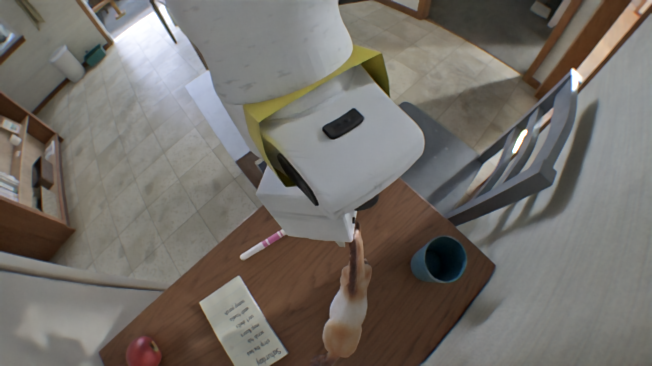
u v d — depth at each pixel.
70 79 2.344
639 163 0.170
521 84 1.582
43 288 0.392
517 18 2.026
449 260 0.374
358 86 0.127
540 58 1.360
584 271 0.176
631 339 0.085
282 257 0.447
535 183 0.328
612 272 0.138
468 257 0.407
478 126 1.445
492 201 0.445
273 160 0.138
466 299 0.375
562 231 0.266
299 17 0.089
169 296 0.429
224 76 0.109
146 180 1.529
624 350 0.085
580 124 0.413
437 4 2.158
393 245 0.436
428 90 1.610
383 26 1.998
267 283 0.428
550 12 2.117
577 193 0.284
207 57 0.106
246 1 0.076
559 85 0.437
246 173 0.623
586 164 0.301
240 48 0.094
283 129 0.119
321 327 0.387
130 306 0.663
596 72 0.446
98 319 0.499
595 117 0.350
